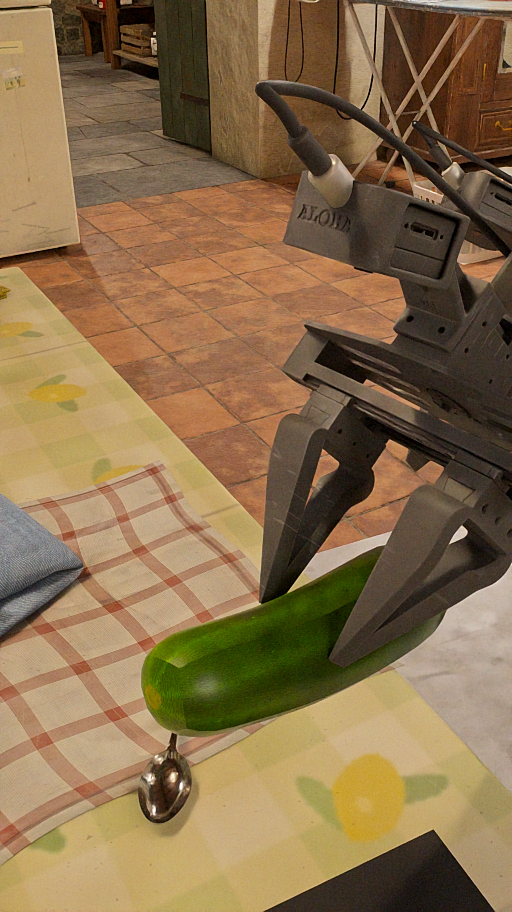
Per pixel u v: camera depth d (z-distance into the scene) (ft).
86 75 24.148
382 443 1.270
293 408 7.981
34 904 1.402
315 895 1.407
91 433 2.662
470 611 2.614
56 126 10.712
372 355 1.193
